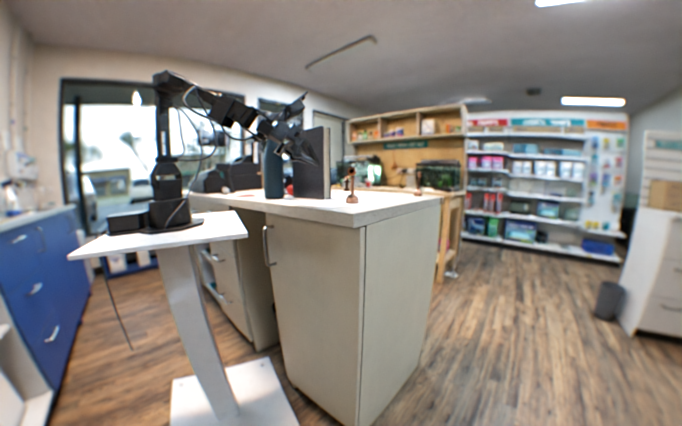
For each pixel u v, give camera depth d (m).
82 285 1.200
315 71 3.171
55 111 1.238
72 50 1.187
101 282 1.674
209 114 0.458
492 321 1.345
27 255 0.547
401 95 4.216
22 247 0.516
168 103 0.505
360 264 0.490
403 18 1.815
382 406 0.777
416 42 2.256
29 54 0.823
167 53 1.983
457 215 2.228
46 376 0.448
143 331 1.144
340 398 0.639
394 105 4.909
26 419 0.301
